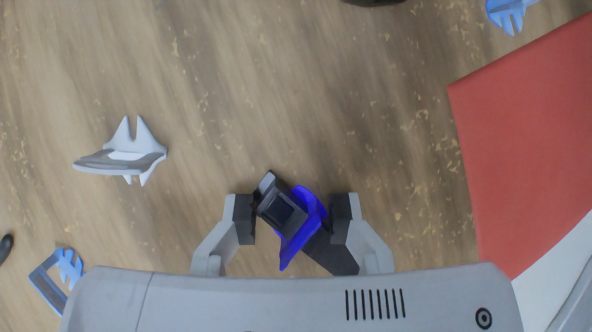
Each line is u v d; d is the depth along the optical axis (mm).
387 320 98
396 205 165
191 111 155
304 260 173
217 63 150
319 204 164
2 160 162
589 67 142
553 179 161
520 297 181
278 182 154
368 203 165
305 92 152
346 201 147
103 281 106
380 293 105
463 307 98
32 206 169
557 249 173
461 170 160
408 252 172
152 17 144
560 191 163
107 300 101
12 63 147
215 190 164
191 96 153
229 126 156
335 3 143
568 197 164
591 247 174
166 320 98
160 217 168
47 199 168
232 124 156
